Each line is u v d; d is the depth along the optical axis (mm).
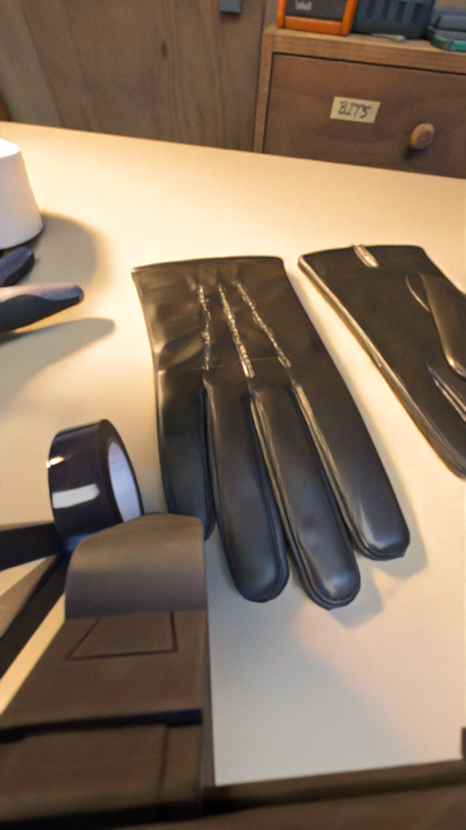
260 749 94
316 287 232
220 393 151
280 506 127
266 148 525
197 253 258
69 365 179
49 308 180
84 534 80
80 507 80
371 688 104
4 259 211
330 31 437
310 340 175
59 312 189
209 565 122
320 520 123
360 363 194
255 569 112
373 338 191
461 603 120
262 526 120
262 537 118
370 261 248
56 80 690
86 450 87
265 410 147
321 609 116
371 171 402
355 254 250
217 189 339
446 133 473
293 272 250
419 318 205
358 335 198
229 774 90
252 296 199
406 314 207
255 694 101
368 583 122
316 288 234
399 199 353
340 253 248
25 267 221
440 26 448
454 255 283
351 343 204
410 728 98
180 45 614
